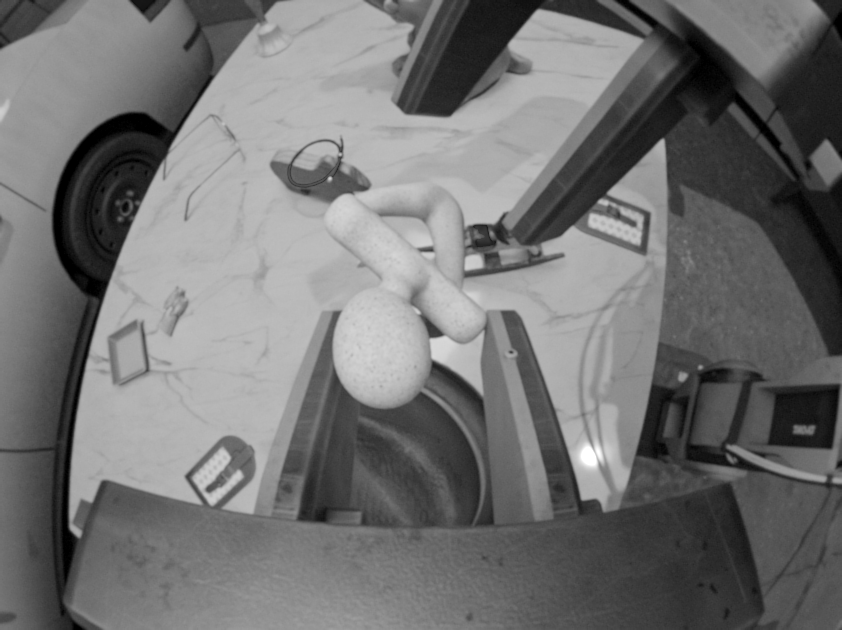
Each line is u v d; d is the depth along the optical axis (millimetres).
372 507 315
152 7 810
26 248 745
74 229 943
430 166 496
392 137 514
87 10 575
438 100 99
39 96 588
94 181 973
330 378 75
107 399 486
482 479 382
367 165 508
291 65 583
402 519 313
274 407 451
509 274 452
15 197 647
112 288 529
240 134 556
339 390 75
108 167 1021
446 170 492
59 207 922
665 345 944
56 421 998
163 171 546
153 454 457
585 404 409
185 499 438
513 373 75
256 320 478
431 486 299
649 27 59
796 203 1120
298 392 72
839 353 947
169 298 478
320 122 538
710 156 1220
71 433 1301
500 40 86
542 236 85
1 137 514
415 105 97
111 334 486
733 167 1197
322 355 81
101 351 506
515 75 519
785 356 1011
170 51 1010
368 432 317
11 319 731
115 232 1164
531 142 488
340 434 74
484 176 484
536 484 54
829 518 776
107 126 1123
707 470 454
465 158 493
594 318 429
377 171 504
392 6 352
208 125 576
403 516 314
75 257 1010
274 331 472
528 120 497
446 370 425
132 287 521
